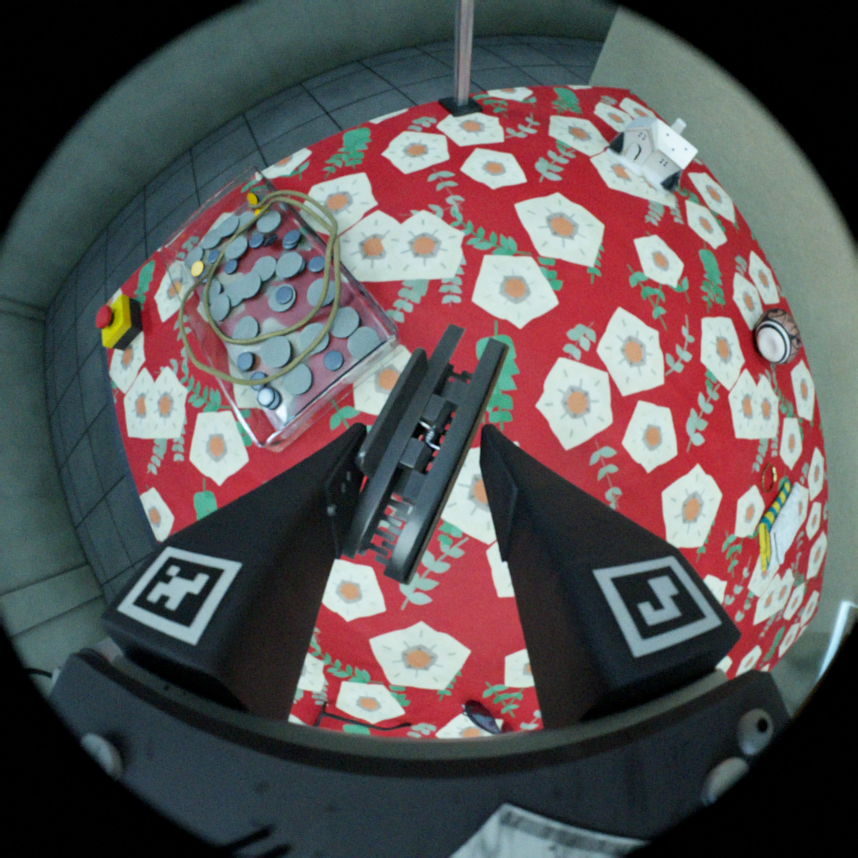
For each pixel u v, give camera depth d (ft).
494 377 0.383
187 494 1.344
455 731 1.289
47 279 3.796
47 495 3.835
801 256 1.002
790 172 0.637
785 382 1.208
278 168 1.332
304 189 1.324
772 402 1.216
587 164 1.265
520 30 3.768
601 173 1.262
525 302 1.282
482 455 0.384
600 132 1.258
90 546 4.361
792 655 1.646
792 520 1.100
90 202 3.350
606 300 1.267
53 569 3.244
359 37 3.385
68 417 4.391
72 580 3.606
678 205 1.241
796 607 1.173
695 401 1.247
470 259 1.291
